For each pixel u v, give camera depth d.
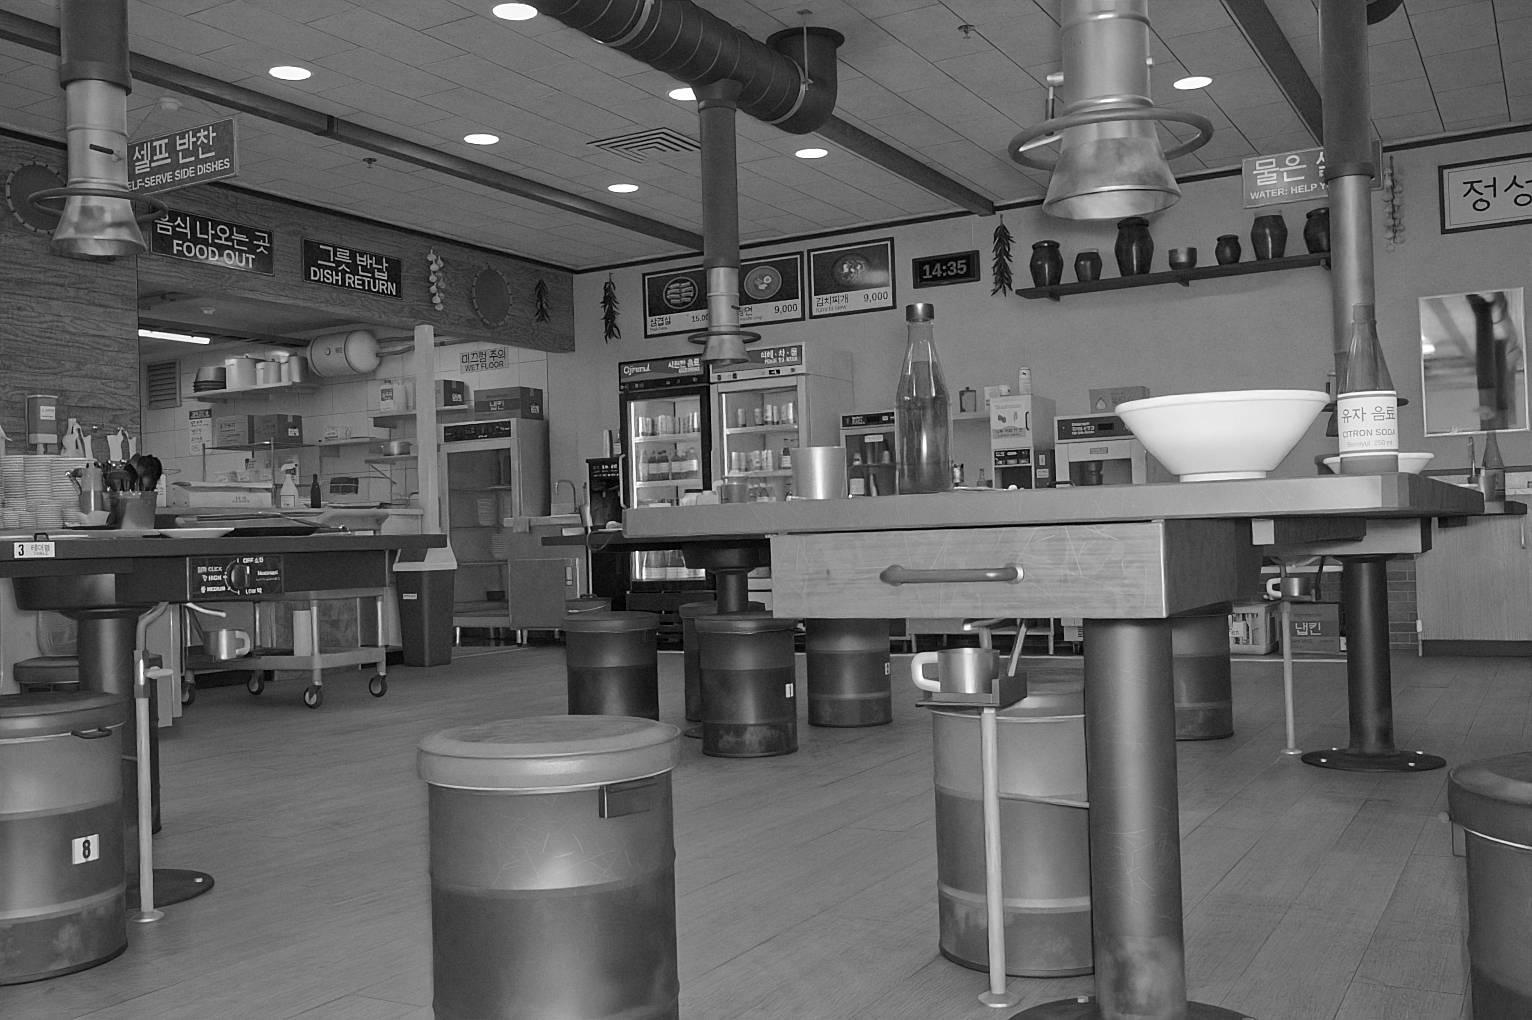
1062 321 8.482
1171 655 1.842
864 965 2.257
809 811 3.554
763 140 7.157
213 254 7.543
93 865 2.391
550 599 9.683
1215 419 1.305
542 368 10.876
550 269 10.075
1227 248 7.818
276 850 3.288
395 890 2.860
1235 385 7.984
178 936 2.563
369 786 4.150
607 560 9.393
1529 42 6.043
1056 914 2.163
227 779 4.368
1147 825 1.810
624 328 10.068
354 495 11.861
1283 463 7.857
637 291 10.012
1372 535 3.478
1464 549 6.979
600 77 6.111
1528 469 7.257
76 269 6.817
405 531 8.732
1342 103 4.011
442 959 1.738
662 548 5.086
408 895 2.815
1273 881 2.709
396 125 6.703
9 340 6.508
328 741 5.186
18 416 6.533
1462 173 7.406
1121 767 1.818
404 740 5.150
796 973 2.228
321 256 8.201
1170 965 1.814
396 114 6.535
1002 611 1.329
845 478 8.729
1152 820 1.811
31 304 6.609
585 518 4.766
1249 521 1.745
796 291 9.368
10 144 6.548
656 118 6.724
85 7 2.876
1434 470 7.475
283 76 5.959
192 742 5.281
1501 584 6.899
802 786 3.917
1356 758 3.962
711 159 5.054
